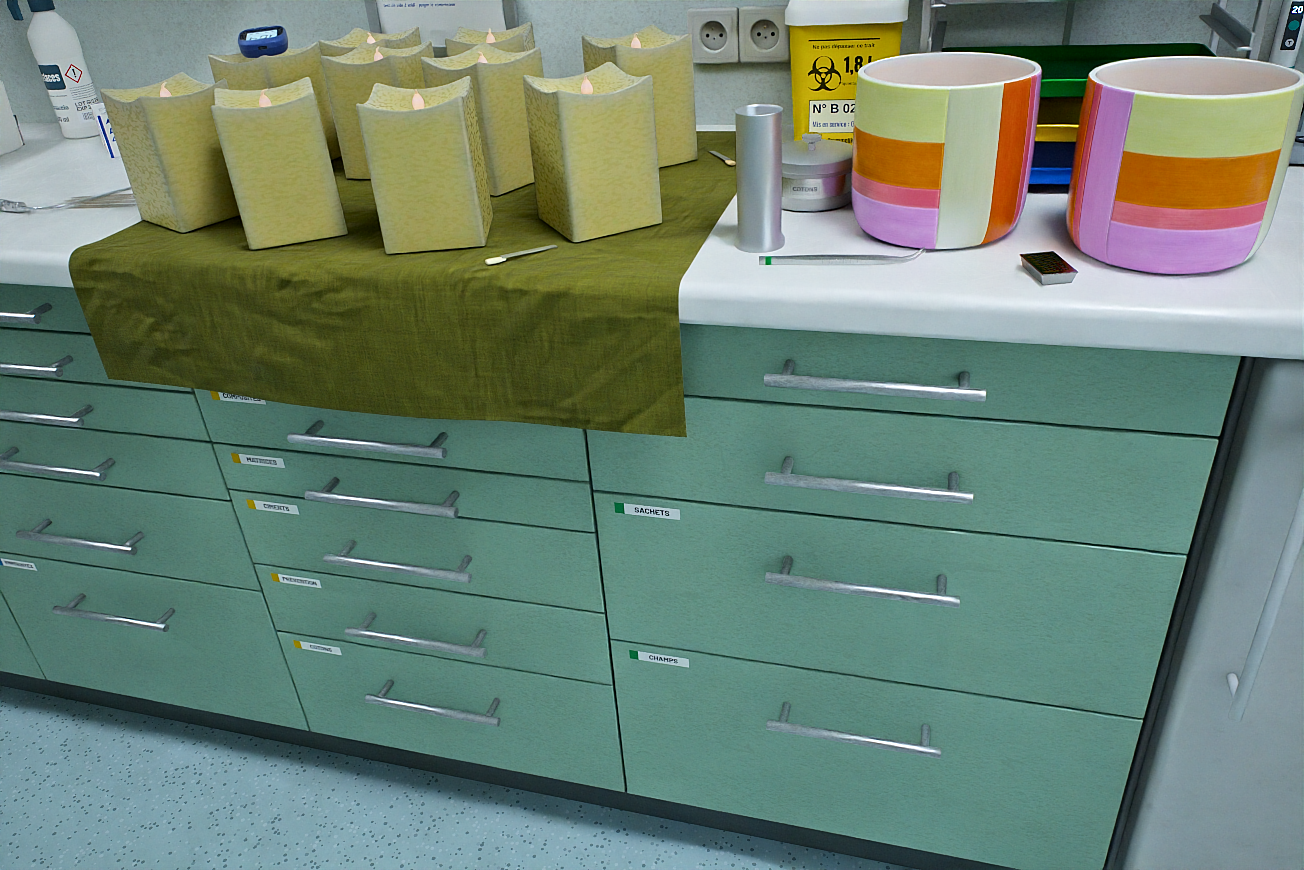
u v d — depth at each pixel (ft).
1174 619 3.498
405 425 3.681
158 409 4.006
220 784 5.131
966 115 2.814
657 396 3.154
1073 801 3.713
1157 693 3.666
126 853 4.802
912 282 2.870
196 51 5.192
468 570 3.983
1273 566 3.047
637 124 3.240
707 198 3.667
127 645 4.935
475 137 3.353
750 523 3.468
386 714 4.630
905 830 4.050
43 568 4.797
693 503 3.495
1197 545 3.316
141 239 3.691
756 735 4.007
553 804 4.885
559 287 3.075
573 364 3.182
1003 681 3.514
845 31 3.759
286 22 4.967
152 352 3.689
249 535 4.248
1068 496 3.072
